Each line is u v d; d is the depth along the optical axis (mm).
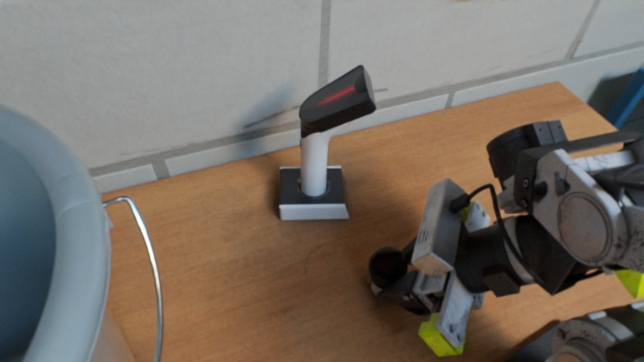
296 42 512
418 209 548
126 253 487
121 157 533
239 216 527
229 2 447
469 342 439
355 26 528
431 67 629
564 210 275
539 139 332
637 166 263
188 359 415
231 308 451
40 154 212
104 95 467
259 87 537
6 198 274
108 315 264
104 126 493
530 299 474
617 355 257
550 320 459
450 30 591
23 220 287
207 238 505
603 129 666
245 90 532
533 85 757
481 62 663
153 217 520
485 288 375
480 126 657
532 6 619
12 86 424
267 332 436
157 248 493
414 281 395
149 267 477
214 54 482
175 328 434
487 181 584
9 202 277
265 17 474
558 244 313
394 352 429
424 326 362
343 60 558
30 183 242
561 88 730
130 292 457
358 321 448
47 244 300
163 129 527
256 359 418
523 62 702
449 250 350
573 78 789
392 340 437
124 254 486
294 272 481
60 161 209
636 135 304
